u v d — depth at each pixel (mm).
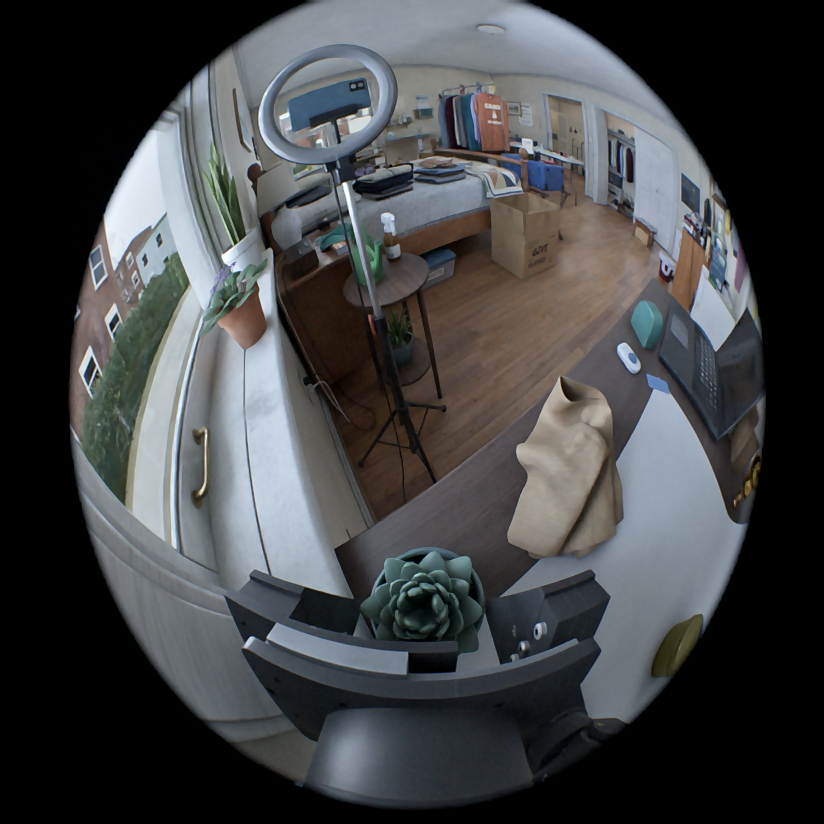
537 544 205
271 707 51
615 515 195
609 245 2048
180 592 55
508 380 1253
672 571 122
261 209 798
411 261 896
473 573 155
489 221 1732
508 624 95
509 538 221
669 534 154
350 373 1438
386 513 994
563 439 218
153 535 101
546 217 1448
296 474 242
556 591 67
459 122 1826
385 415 1251
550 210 1421
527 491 233
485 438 1108
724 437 154
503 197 1584
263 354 363
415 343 1182
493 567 210
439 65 2517
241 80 596
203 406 304
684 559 118
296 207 1322
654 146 1008
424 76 2709
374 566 227
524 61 1528
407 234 1522
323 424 1012
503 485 253
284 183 781
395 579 154
